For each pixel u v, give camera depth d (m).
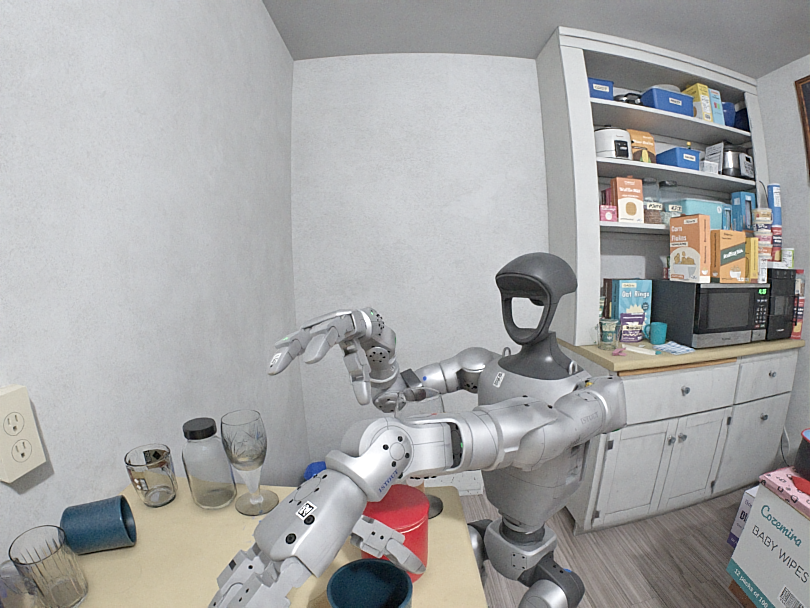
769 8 0.810
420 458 0.296
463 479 1.920
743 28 1.004
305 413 1.907
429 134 1.737
